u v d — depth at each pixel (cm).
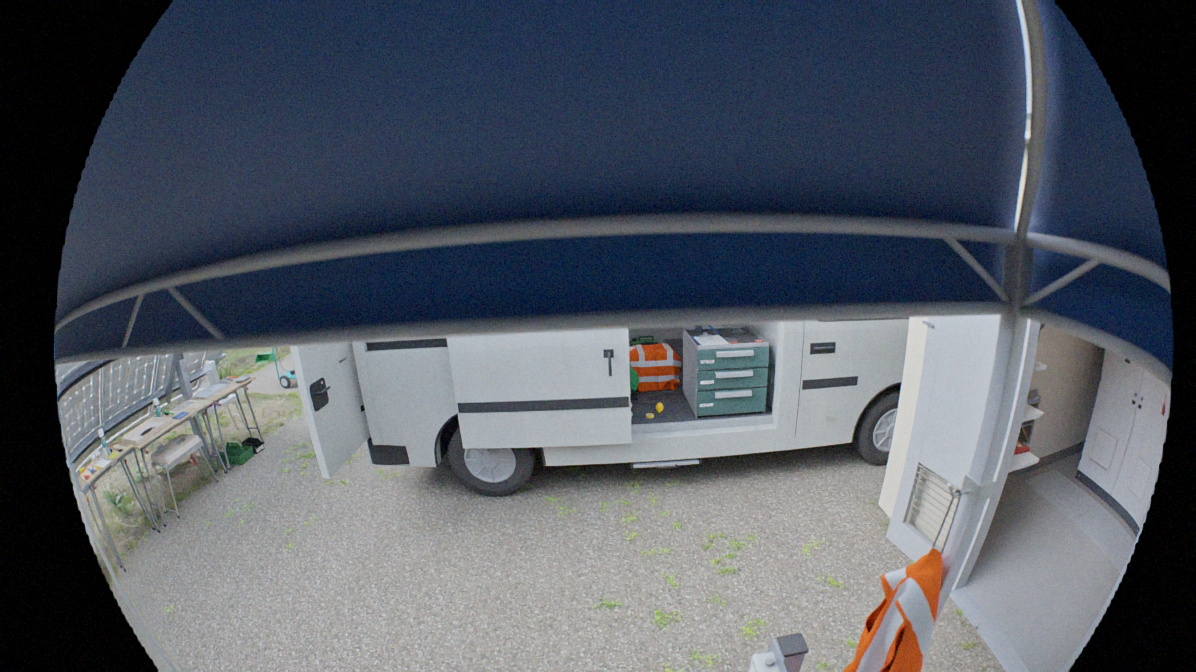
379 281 60.2
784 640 96.5
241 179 39.9
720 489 351.2
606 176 51.5
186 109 25.0
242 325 60.4
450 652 200.9
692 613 228.8
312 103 31.1
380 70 29.6
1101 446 230.4
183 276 52.4
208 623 173.4
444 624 220.4
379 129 37.3
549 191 53.4
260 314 60.4
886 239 60.2
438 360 318.6
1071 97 23.7
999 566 209.0
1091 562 163.2
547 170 49.4
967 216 57.4
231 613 190.7
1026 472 299.0
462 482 347.8
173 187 35.9
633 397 402.0
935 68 30.5
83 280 47.5
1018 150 40.7
